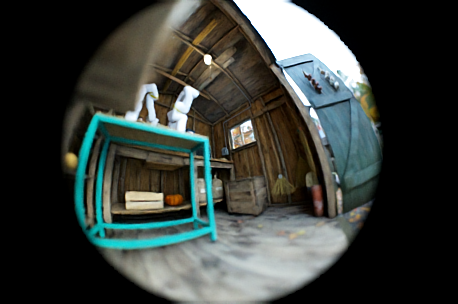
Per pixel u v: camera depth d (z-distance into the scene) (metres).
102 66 0.111
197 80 1.569
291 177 1.208
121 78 0.177
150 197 0.824
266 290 0.127
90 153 0.673
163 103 1.783
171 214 1.239
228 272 0.269
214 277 0.239
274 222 0.753
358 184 0.321
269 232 0.599
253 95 1.839
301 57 0.800
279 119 1.485
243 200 1.185
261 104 1.775
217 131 2.545
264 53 0.919
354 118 0.415
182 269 0.277
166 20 0.089
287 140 1.347
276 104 1.474
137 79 0.204
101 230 0.287
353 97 0.414
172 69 1.368
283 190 1.244
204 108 2.314
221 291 0.156
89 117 0.307
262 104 1.692
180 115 0.929
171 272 0.240
